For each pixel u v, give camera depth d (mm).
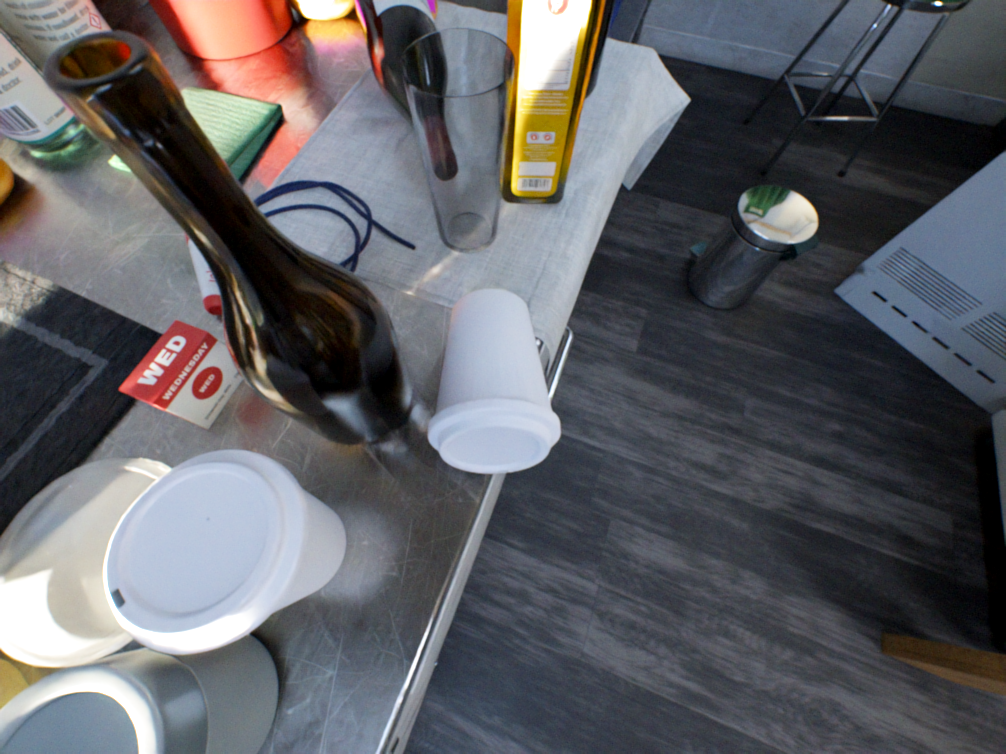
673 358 1369
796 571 1109
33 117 433
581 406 1300
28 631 282
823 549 1131
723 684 1008
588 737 967
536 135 362
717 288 1368
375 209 436
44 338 370
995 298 1128
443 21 578
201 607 183
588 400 1308
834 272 1511
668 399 1310
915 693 1001
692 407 1299
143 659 193
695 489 1197
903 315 1369
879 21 1269
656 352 1378
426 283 397
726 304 1413
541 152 377
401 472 325
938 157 1755
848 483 1203
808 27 1784
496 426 252
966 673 851
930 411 1293
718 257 1300
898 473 1215
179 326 308
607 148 471
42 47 448
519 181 406
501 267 405
